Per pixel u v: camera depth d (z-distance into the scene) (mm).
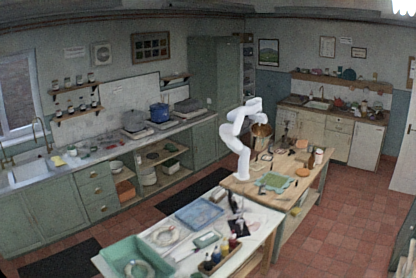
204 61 3890
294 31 4530
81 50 2682
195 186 3509
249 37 4908
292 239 2408
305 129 4162
